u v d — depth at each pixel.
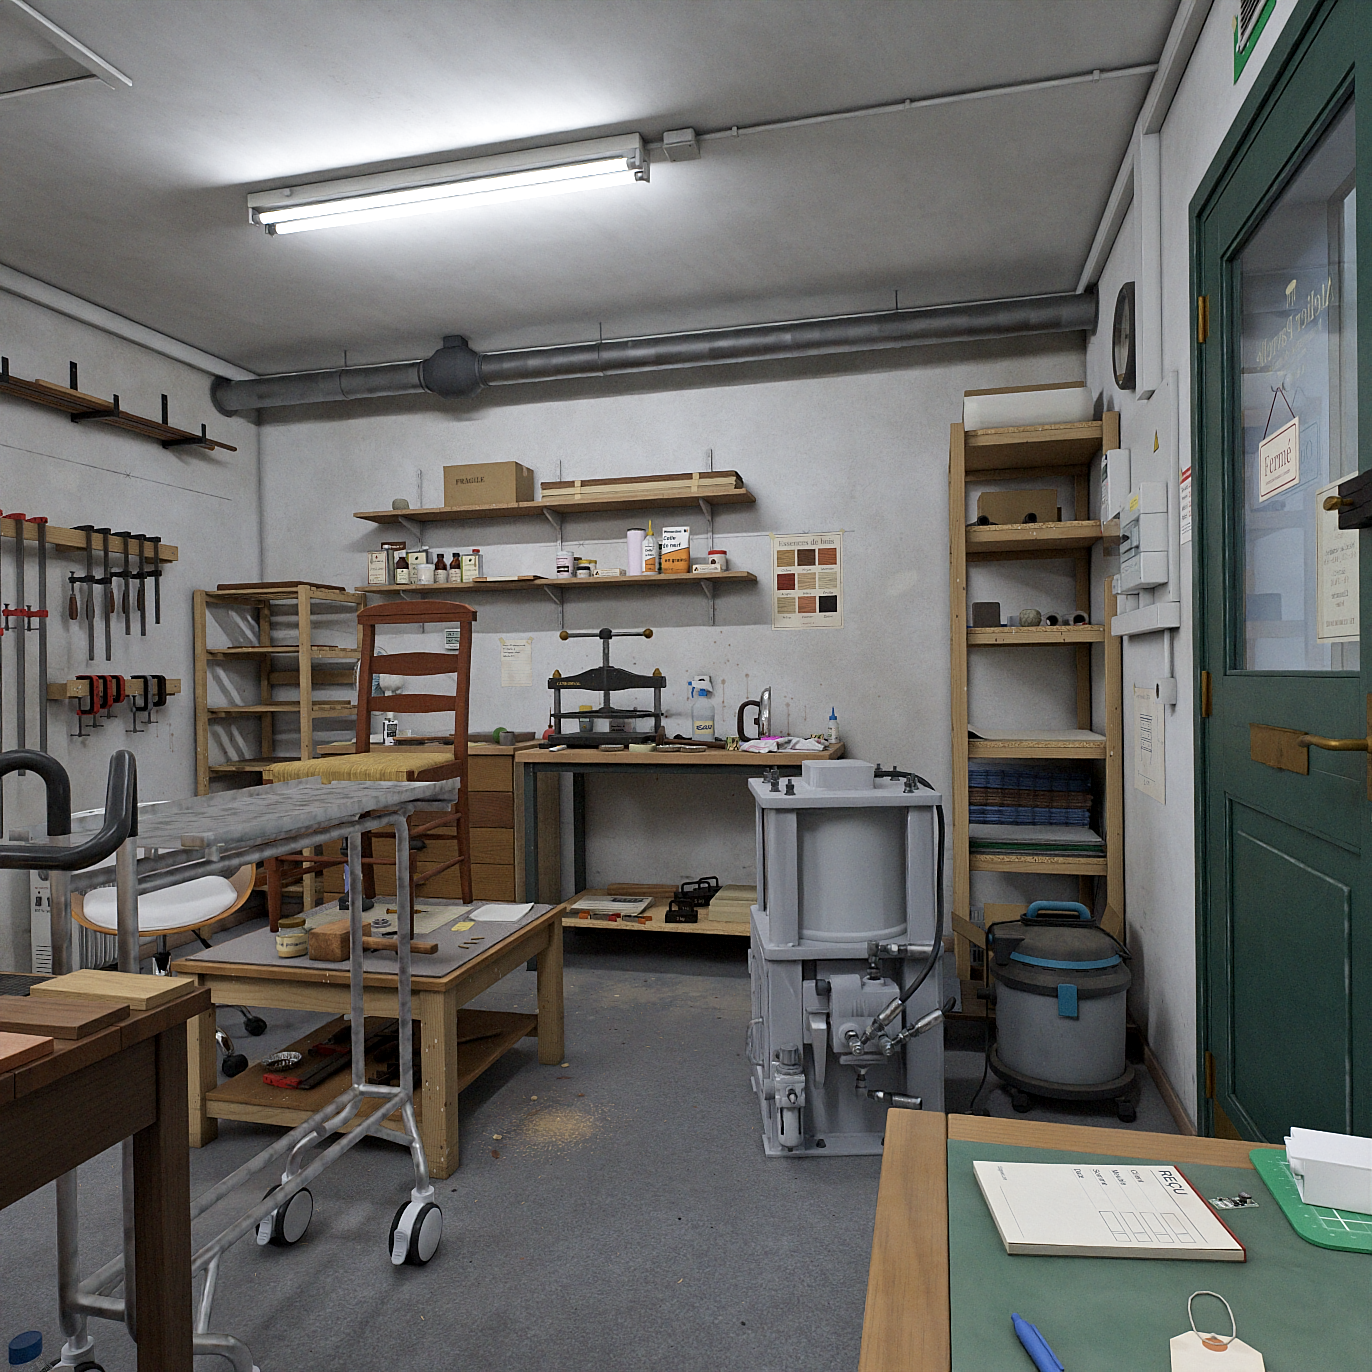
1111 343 3.247
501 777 3.879
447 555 4.481
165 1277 1.095
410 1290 1.811
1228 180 1.946
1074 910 2.576
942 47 2.282
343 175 2.824
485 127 2.587
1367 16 1.322
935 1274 0.612
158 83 2.377
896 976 2.369
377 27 2.184
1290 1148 0.693
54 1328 1.718
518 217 3.097
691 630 4.198
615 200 2.995
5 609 3.342
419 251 3.334
